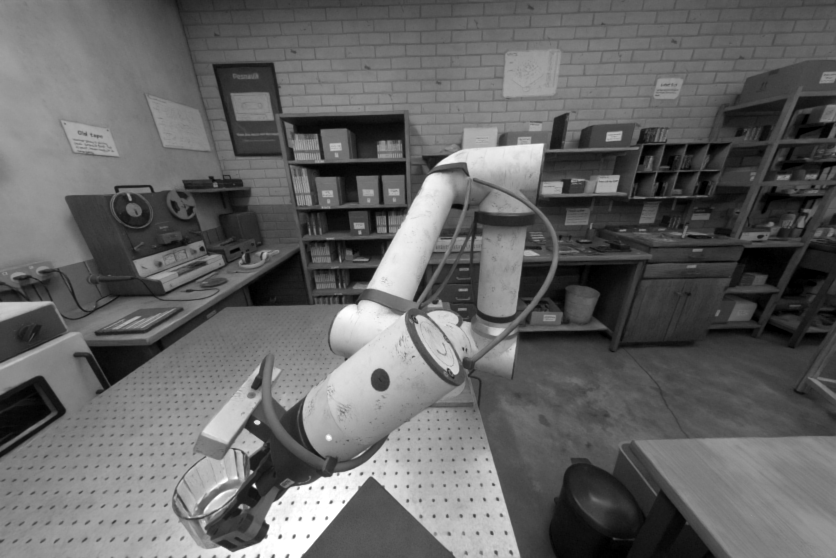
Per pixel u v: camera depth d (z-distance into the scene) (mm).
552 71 1913
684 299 1955
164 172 1663
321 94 1972
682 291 1931
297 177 1900
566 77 1934
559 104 1994
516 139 1859
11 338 725
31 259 1080
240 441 619
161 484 534
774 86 1714
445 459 568
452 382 199
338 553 415
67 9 1211
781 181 1824
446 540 441
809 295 2395
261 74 1918
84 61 1269
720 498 490
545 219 393
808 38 1850
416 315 236
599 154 2118
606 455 1329
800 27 1827
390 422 212
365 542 427
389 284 379
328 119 1851
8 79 1029
